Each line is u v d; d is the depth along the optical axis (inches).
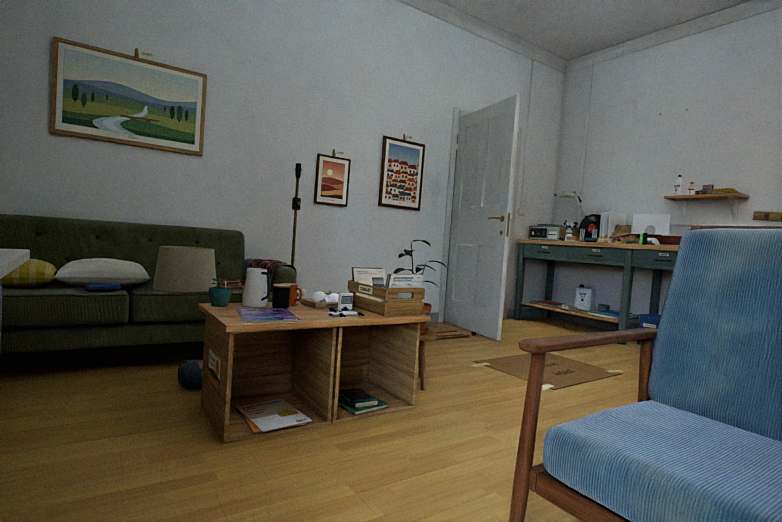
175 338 93.88
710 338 43.26
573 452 35.21
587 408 89.82
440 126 170.76
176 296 92.78
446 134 172.67
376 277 91.09
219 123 126.73
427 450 66.70
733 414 40.10
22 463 55.57
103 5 109.88
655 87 175.42
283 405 77.39
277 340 84.25
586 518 34.90
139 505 48.91
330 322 70.42
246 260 128.09
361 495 53.79
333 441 67.49
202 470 56.86
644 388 50.37
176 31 119.07
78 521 45.63
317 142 143.53
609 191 189.46
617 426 38.30
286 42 135.61
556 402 92.11
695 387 43.23
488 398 91.64
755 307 41.29
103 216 113.08
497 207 150.92
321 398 75.29
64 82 106.09
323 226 146.85
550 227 190.65
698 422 40.58
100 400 76.74
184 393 82.67
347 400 81.56
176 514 47.83
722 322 42.88
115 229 107.98
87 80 108.50
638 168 179.77
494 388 98.46
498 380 104.64
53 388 80.64
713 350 42.87
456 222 173.77
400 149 160.22
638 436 36.59
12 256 32.61
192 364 86.27
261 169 134.25
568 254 176.88
